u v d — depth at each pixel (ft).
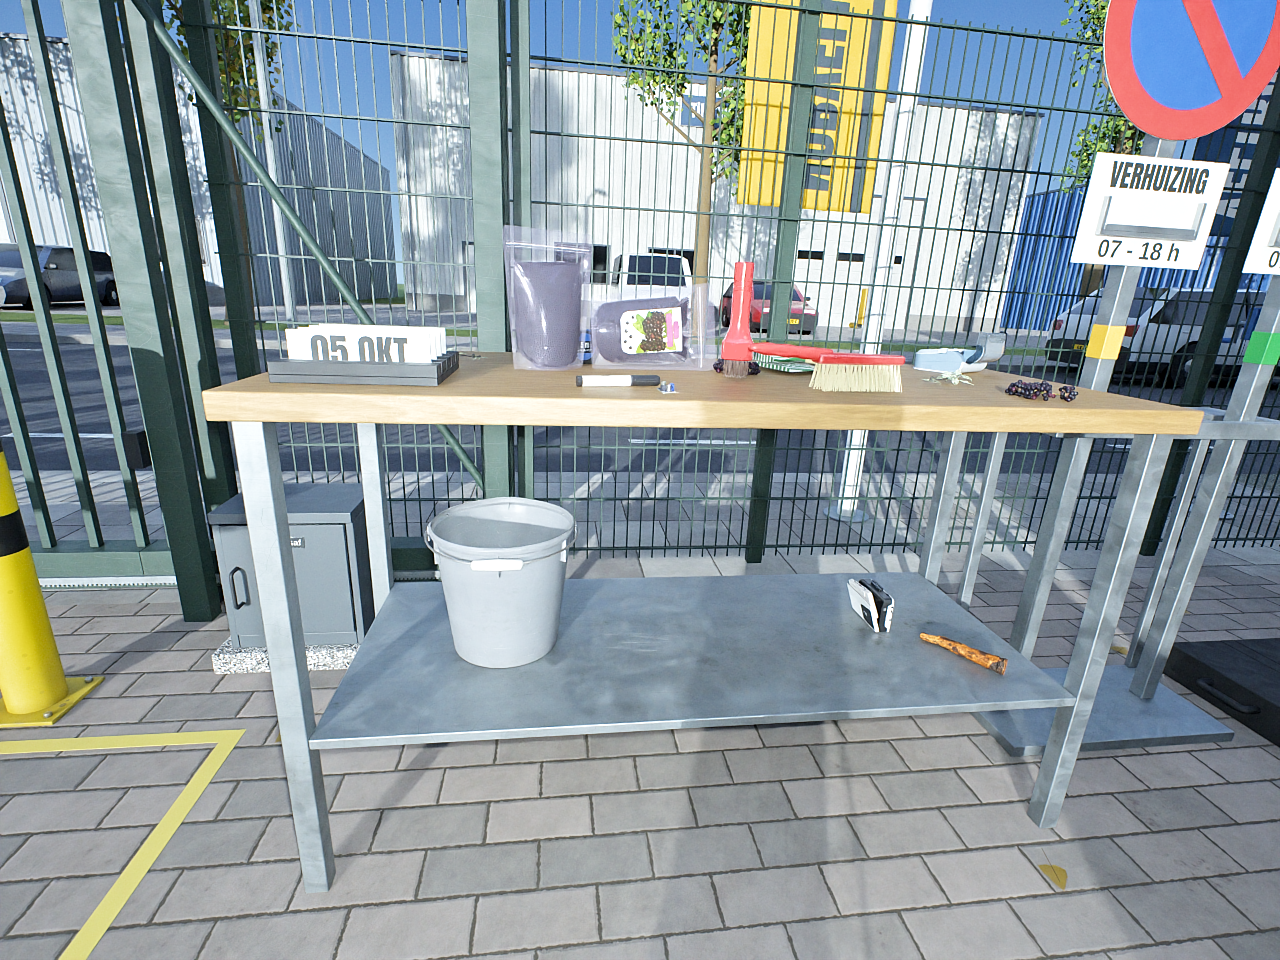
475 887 3.621
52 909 3.385
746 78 6.389
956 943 3.427
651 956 3.289
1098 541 8.742
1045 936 3.487
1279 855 4.081
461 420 2.789
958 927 3.516
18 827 3.866
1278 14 3.781
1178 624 5.281
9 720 4.719
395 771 4.448
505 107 5.839
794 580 5.327
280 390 2.697
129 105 5.006
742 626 4.550
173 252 5.821
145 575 6.267
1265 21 3.784
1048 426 3.208
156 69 5.391
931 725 5.192
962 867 3.893
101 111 4.872
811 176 8.526
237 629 5.392
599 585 5.078
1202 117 3.920
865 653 4.275
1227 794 4.584
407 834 3.947
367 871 3.688
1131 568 3.641
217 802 4.118
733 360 3.662
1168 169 3.998
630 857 3.859
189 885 3.553
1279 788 4.665
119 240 5.148
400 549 6.563
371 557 4.751
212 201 6.124
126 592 6.721
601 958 3.268
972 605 7.300
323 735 3.281
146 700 5.058
